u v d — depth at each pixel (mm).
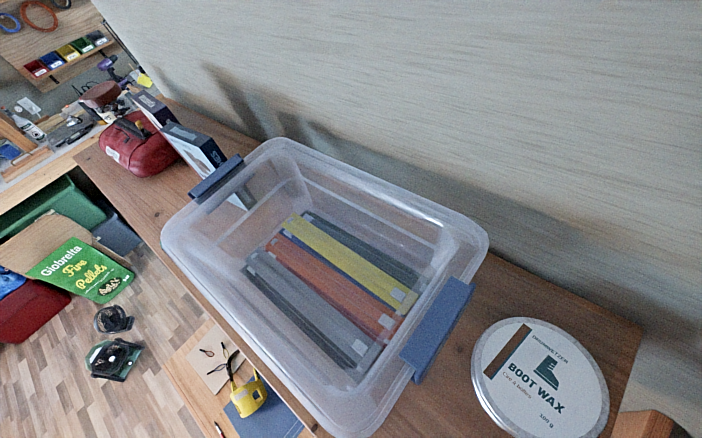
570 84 154
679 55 122
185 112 630
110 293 2363
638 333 240
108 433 1800
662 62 126
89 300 2452
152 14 422
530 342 218
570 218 213
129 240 2641
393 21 192
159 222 437
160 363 2001
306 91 313
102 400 1929
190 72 489
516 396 201
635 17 122
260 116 435
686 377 254
